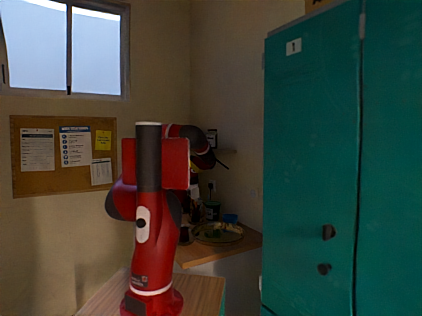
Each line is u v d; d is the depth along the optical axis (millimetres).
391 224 466
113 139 1952
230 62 1711
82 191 1854
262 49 1433
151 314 736
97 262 1951
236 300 1283
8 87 1682
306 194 641
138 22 2026
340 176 558
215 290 900
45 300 1788
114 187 919
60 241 1817
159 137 770
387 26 466
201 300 843
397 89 452
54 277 1805
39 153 1712
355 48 517
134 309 751
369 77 495
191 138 1116
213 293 883
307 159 635
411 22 439
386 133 471
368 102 499
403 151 446
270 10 1365
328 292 586
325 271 561
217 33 1846
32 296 1751
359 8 509
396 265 464
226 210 1801
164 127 1163
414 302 454
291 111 676
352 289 541
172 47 2178
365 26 498
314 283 621
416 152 431
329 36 569
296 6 1208
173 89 2199
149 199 756
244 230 1445
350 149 536
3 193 1639
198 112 2142
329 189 583
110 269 2002
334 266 572
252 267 1324
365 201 509
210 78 1951
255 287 1342
